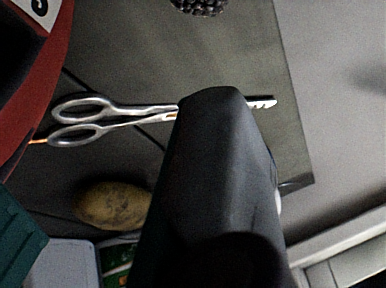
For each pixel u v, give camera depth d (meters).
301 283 0.634
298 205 0.700
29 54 0.118
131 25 0.220
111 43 0.226
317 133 0.760
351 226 0.655
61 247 0.425
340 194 0.711
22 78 0.115
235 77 0.307
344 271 0.780
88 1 0.196
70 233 0.435
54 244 0.418
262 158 0.086
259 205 0.065
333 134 0.761
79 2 0.194
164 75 0.269
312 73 0.818
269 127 0.412
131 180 0.385
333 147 0.749
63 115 0.257
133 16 0.216
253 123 0.085
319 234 0.649
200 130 0.072
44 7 0.118
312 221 0.689
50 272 0.399
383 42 0.858
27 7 0.112
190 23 0.238
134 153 0.343
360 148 0.750
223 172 0.063
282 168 0.545
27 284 0.377
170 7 0.221
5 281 0.080
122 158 0.342
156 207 0.059
